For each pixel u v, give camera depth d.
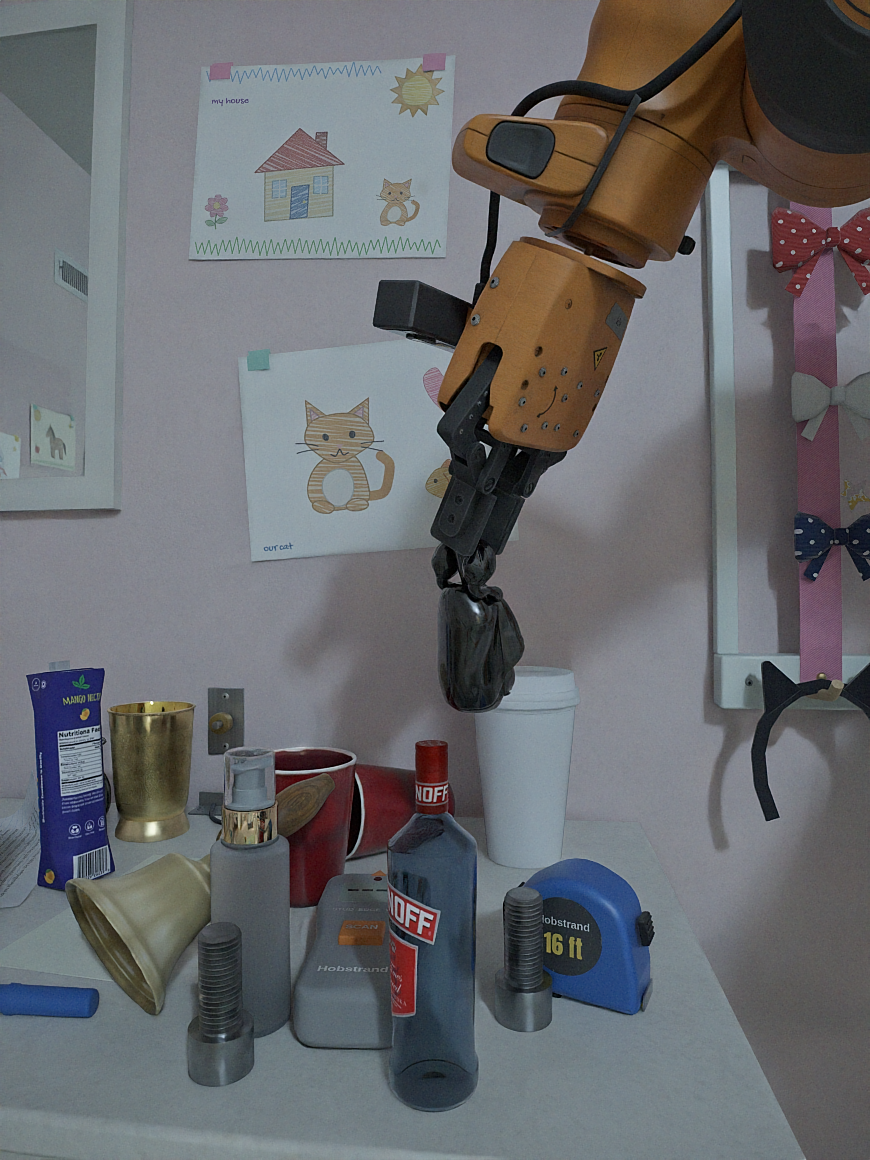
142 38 0.809
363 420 0.768
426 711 0.757
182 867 0.399
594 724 0.737
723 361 0.712
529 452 0.449
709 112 0.352
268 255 0.784
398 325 0.408
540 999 0.370
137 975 0.402
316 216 0.779
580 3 0.753
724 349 0.712
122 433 0.801
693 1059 0.344
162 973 0.365
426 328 0.413
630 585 0.735
